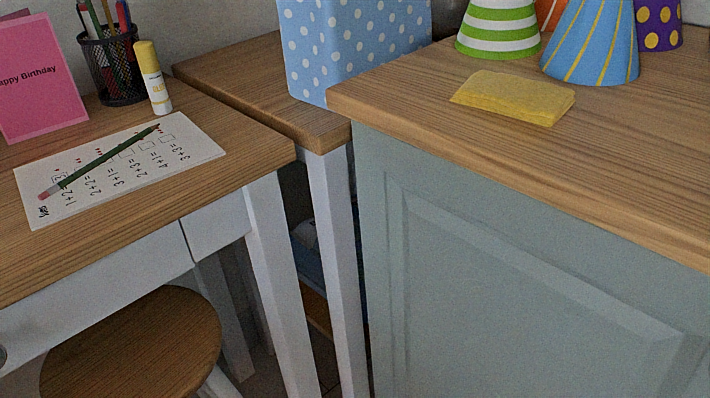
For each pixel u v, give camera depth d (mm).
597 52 482
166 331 770
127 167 557
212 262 985
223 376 815
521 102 442
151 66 635
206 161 562
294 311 748
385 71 557
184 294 831
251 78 757
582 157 388
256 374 1209
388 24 635
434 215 520
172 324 781
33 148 623
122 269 536
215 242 611
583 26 481
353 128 550
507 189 424
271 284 690
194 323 779
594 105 458
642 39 554
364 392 958
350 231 728
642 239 333
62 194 521
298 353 797
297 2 597
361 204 608
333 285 778
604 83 490
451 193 478
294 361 798
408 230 560
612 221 344
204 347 738
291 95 684
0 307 429
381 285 661
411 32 678
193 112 673
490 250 477
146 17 798
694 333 355
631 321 392
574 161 384
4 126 624
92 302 526
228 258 1124
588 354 439
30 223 482
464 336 572
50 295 490
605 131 418
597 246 381
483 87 473
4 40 583
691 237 307
